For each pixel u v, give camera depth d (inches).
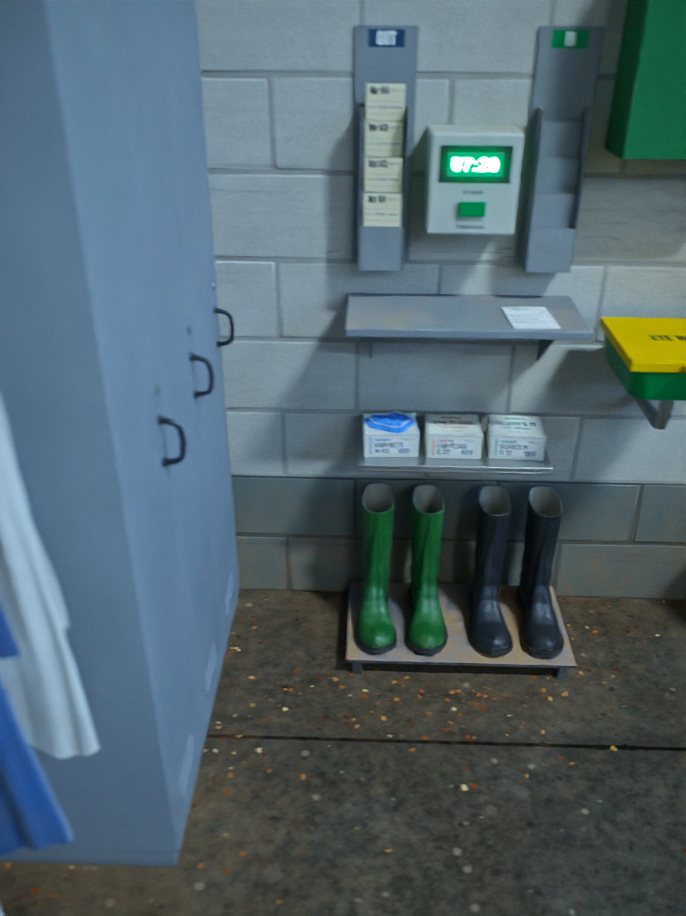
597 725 82.03
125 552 52.25
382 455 83.18
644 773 76.97
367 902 65.91
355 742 80.07
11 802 44.63
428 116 73.08
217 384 81.03
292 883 67.31
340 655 90.66
